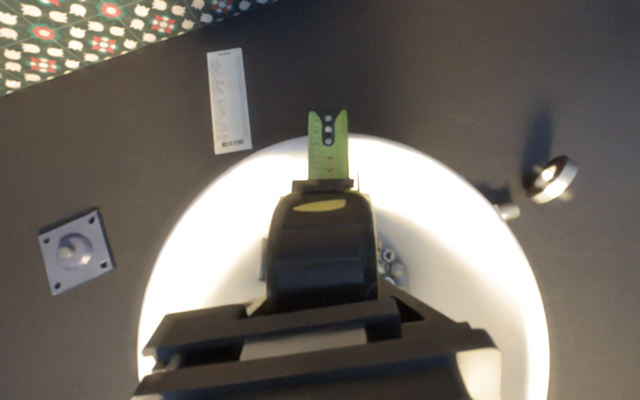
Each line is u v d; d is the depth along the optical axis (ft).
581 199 1.650
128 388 1.550
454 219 0.872
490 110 1.776
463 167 1.713
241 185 0.838
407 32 1.903
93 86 1.917
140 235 1.709
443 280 1.138
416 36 1.895
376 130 1.779
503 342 0.782
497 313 0.814
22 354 1.605
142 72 1.923
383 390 0.261
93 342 1.603
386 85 1.835
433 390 0.254
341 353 0.288
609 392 1.459
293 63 1.892
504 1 1.920
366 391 0.263
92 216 1.709
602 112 1.745
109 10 1.668
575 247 1.601
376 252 0.425
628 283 1.554
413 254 1.390
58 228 1.703
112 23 1.743
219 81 1.885
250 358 0.309
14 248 1.724
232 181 0.809
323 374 0.275
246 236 1.126
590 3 1.892
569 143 1.716
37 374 1.582
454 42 1.876
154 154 1.806
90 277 1.640
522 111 1.766
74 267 1.637
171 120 1.846
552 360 1.497
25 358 1.600
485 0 1.927
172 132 1.830
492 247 0.779
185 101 1.869
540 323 0.703
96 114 1.876
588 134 1.722
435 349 0.275
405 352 0.277
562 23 1.872
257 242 1.264
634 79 1.778
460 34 1.885
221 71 1.899
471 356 0.271
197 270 0.889
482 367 0.276
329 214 0.442
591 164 1.687
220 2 1.858
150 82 1.906
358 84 1.844
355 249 0.409
